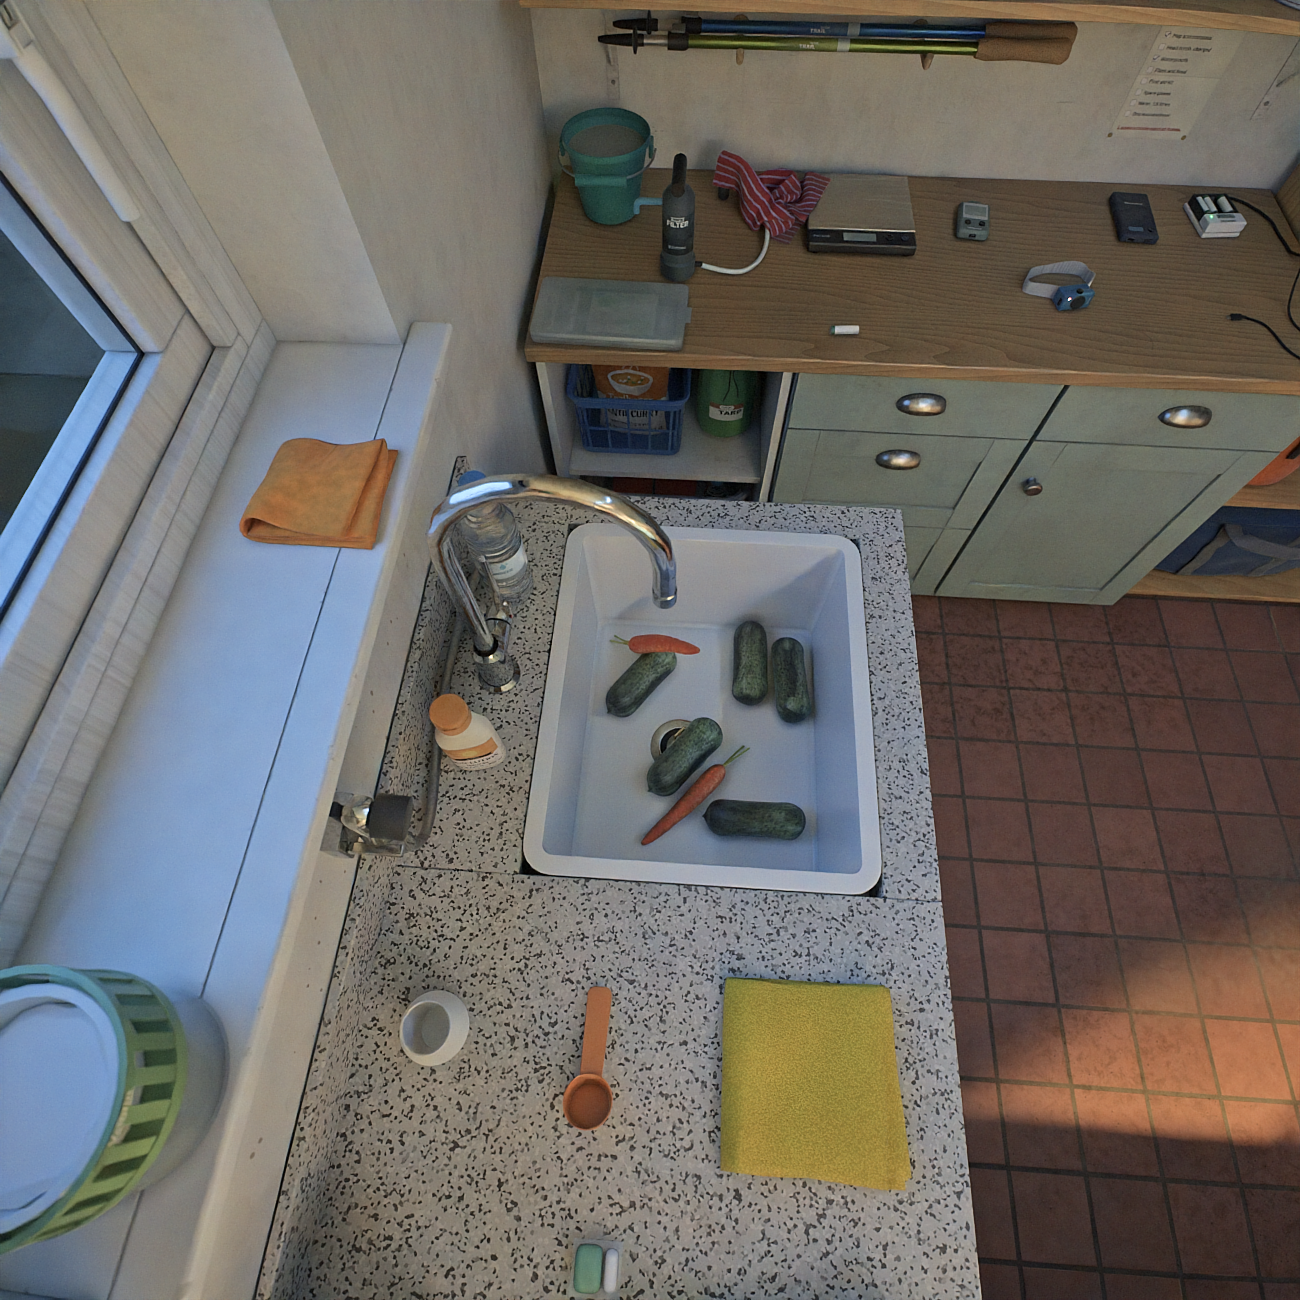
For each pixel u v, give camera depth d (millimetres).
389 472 703
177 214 635
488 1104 716
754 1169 668
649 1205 679
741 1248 664
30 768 530
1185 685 1885
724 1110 697
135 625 614
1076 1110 1472
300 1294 650
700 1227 671
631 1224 673
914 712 895
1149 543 1637
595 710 1151
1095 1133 1454
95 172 529
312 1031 678
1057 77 1286
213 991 508
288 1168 637
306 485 679
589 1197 682
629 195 1339
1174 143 1367
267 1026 509
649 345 1241
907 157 1424
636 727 1138
